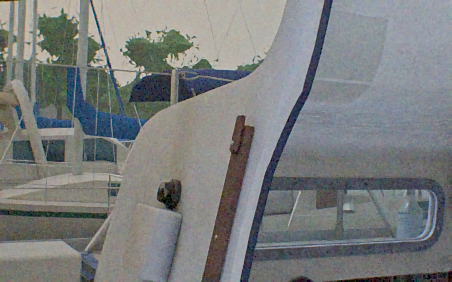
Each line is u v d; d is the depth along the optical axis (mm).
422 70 1223
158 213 1234
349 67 1150
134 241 1300
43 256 1627
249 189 1040
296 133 1737
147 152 1553
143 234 1263
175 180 1312
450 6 1220
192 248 1178
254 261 1853
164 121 1500
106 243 1660
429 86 1250
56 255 1642
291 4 1076
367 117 1469
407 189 2093
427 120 1541
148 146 1558
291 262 1910
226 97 1216
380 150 1984
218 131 1209
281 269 1897
